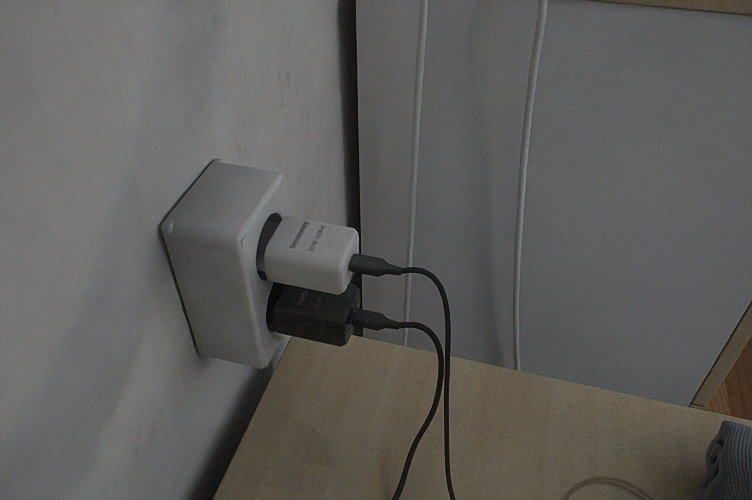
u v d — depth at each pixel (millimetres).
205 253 326
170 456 385
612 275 648
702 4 455
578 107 537
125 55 274
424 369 480
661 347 696
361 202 675
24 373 248
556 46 508
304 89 499
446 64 544
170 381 368
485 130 576
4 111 216
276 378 474
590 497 404
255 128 421
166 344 355
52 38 231
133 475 345
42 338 255
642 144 544
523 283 689
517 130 567
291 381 472
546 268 666
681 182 557
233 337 370
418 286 737
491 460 424
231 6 358
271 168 461
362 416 449
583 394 463
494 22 509
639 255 622
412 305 762
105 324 295
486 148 589
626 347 711
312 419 448
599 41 496
